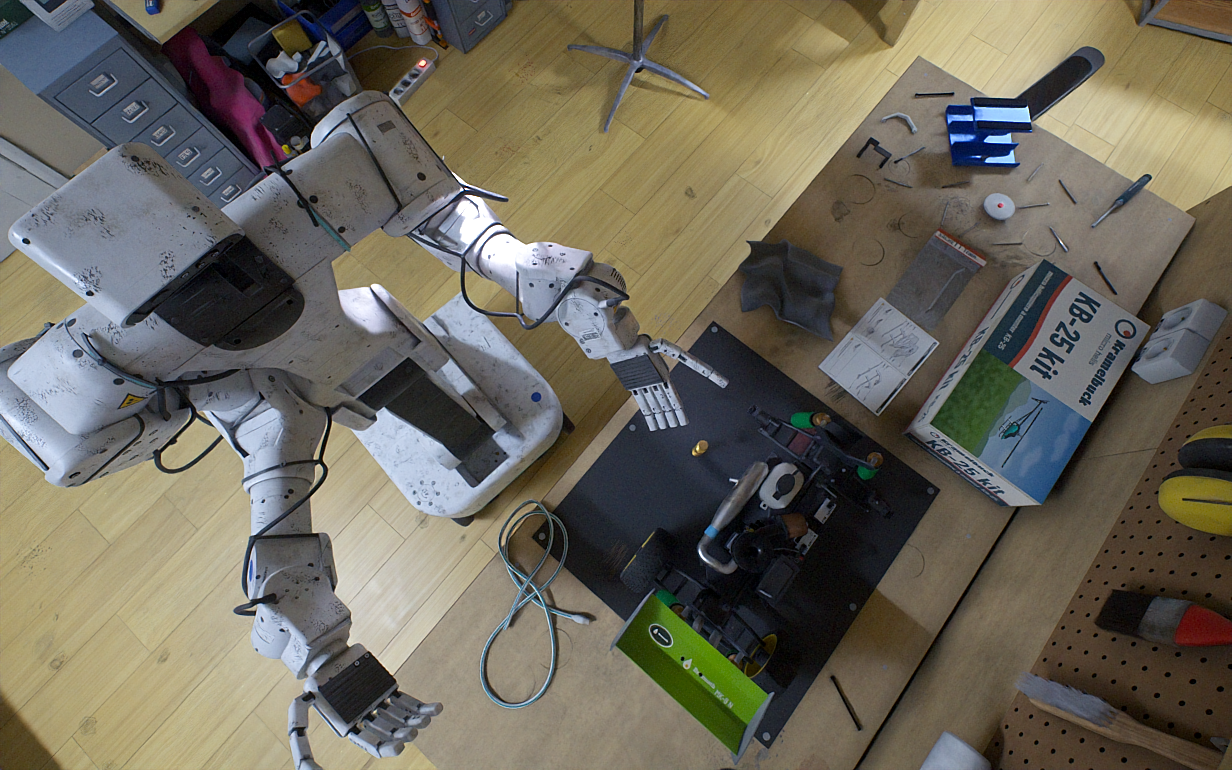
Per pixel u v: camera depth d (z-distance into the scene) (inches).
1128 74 90.49
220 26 85.36
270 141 80.56
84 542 71.54
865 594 37.55
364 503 72.67
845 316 43.11
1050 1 94.72
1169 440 30.37
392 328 33.32
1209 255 40.96
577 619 36.82
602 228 83.43
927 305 43.32
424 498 58.14
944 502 39.24
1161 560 25.64
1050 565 33.01
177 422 25.21
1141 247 44.56
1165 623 22.18
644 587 33.52
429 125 88.71
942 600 37.49
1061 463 36.03
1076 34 92.77
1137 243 44.66
